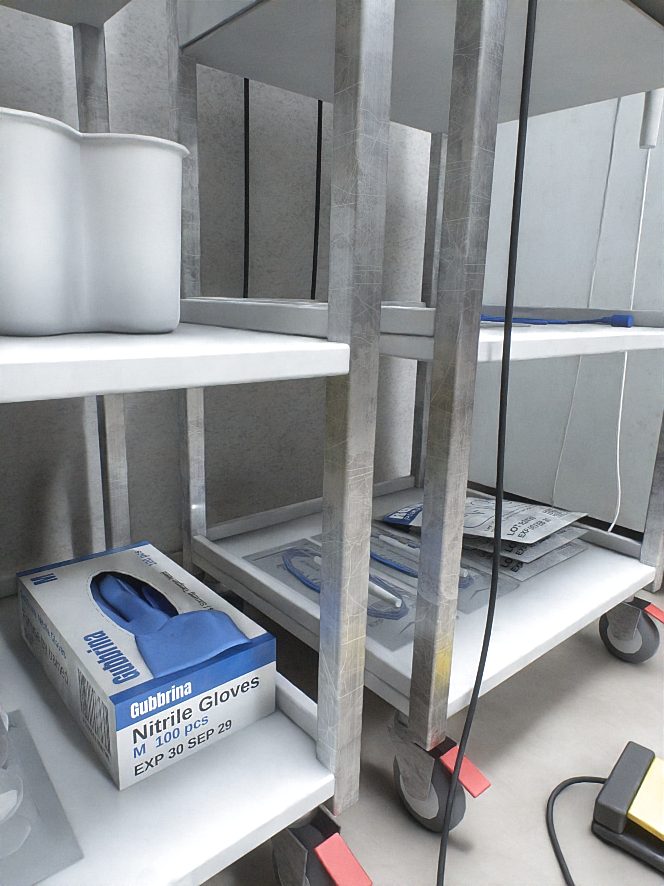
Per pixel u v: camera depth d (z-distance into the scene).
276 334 0.409
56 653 0.479
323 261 0.945
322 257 0.942
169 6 0.634
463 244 0.397
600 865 0.505
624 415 0.968
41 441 0.722
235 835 0.368
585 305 0.992
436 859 0.506
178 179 0.362
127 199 0.344
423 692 0.481
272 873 0.489
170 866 0.347
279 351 0.316
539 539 0.719
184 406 0.728
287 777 0.413
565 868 0.496
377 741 0.638
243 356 0.302
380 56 0.319
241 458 0.917
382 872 0.493
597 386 0.995
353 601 0.390
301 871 0.423
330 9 0.531
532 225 1.044
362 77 0.314
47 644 0.498
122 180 0.342
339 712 0.404
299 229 0.904
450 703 0.498
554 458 1.071
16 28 0.626
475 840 0.525
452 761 0.502
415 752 0.517
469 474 1.217
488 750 0.630
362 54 0.312
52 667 0.495
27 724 0.456
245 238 0.819
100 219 0.349
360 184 0.327
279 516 0.866
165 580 0.550
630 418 0.961
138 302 0.360
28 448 0.714
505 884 0.486
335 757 0.413
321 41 0.598
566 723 0.674
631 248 0.926
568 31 0.560
